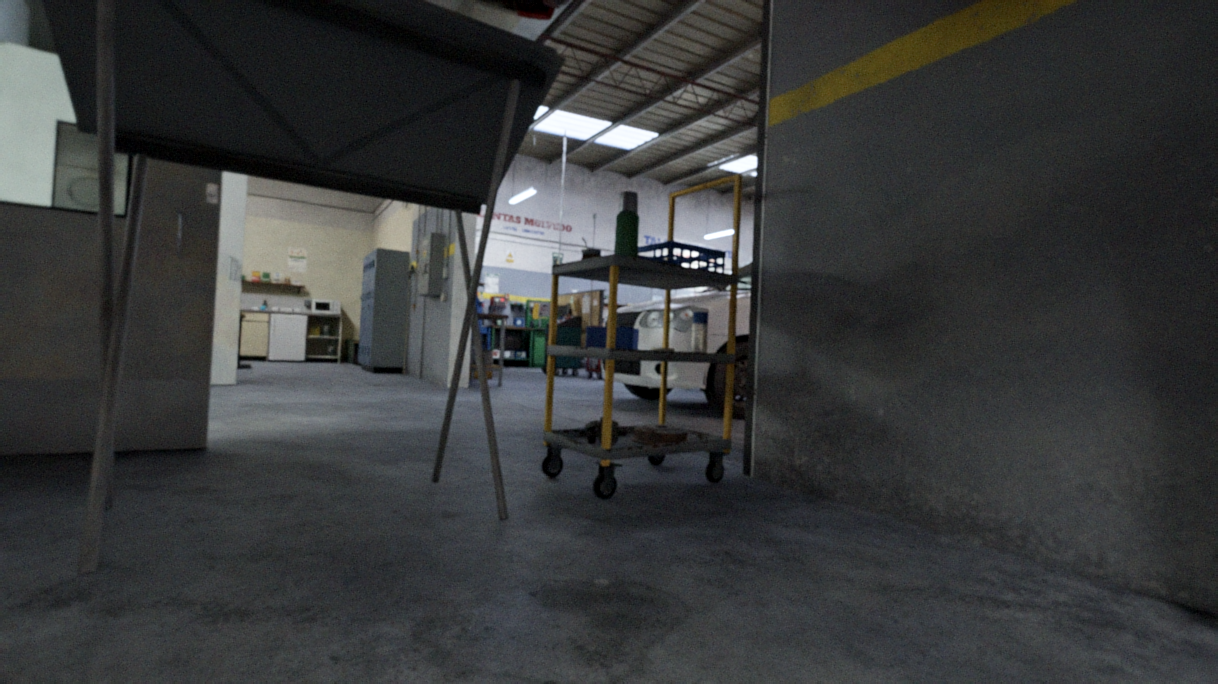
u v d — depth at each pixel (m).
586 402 5.293
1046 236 1.533
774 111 2.388
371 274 8.279
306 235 10.646
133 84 1.454
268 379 6.177
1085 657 1.020
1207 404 1.258
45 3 1.249
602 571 1.307
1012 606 1.222
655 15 7.247
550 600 1.146
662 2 6.962
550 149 12.557
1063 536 1.469
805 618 1.120
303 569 1.240
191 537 1.398
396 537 1.466
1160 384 1.325
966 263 1.705
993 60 1.668
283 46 1.456
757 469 2.370
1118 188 1.408
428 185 1.990
